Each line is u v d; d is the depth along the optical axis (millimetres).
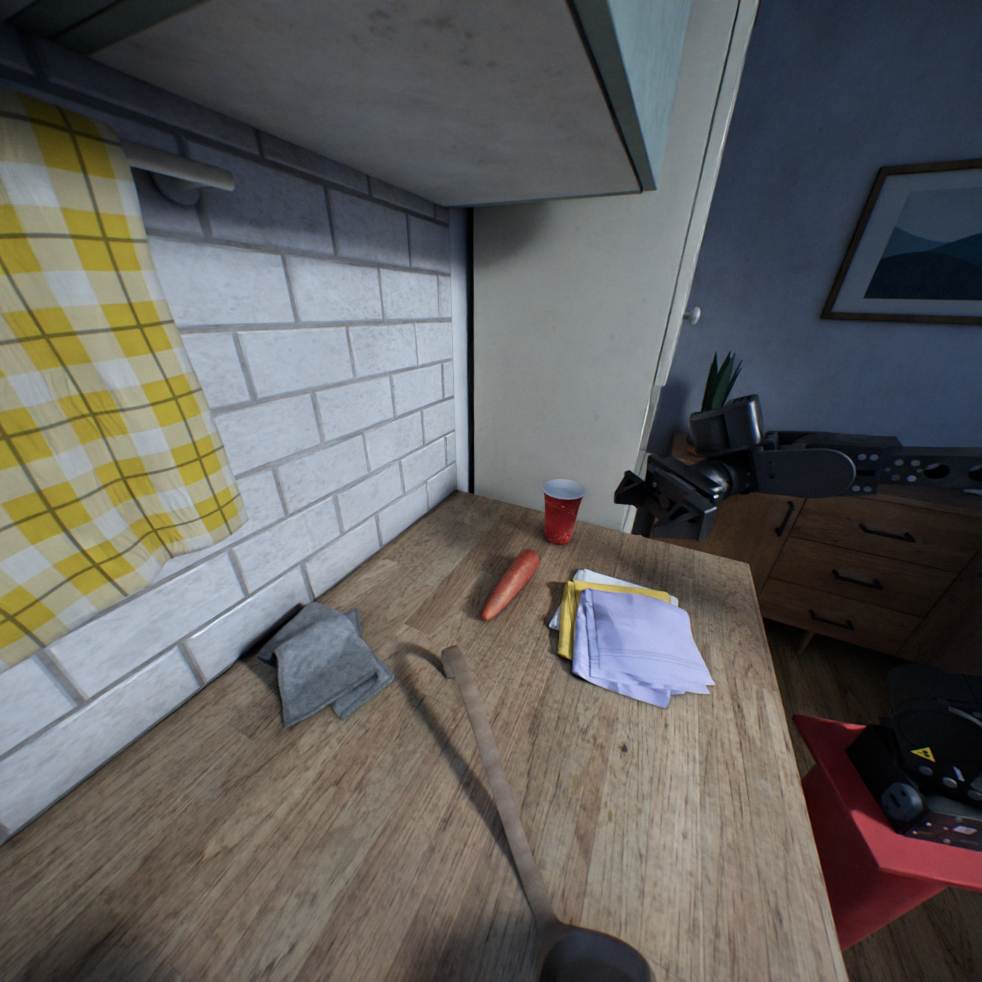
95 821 311
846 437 386
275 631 496
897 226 1194
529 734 384
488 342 749
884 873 457
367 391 544
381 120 322
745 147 1271
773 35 1147
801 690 1413
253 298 374
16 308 210
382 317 542
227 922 263
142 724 368
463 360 782
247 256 361
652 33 288
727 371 1381
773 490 410
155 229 298
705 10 451
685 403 1680
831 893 515
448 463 810
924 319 1246
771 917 273
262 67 252
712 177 510
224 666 434
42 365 222
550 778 349
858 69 1106
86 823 310
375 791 336
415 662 457
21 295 210
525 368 738
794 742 1242
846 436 389
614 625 487
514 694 423
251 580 442
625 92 272
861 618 1358
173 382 274
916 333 1279
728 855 303
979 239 1134
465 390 817
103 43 233
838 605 1373
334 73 256
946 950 843
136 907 269
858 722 1309
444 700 414
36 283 212
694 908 276
